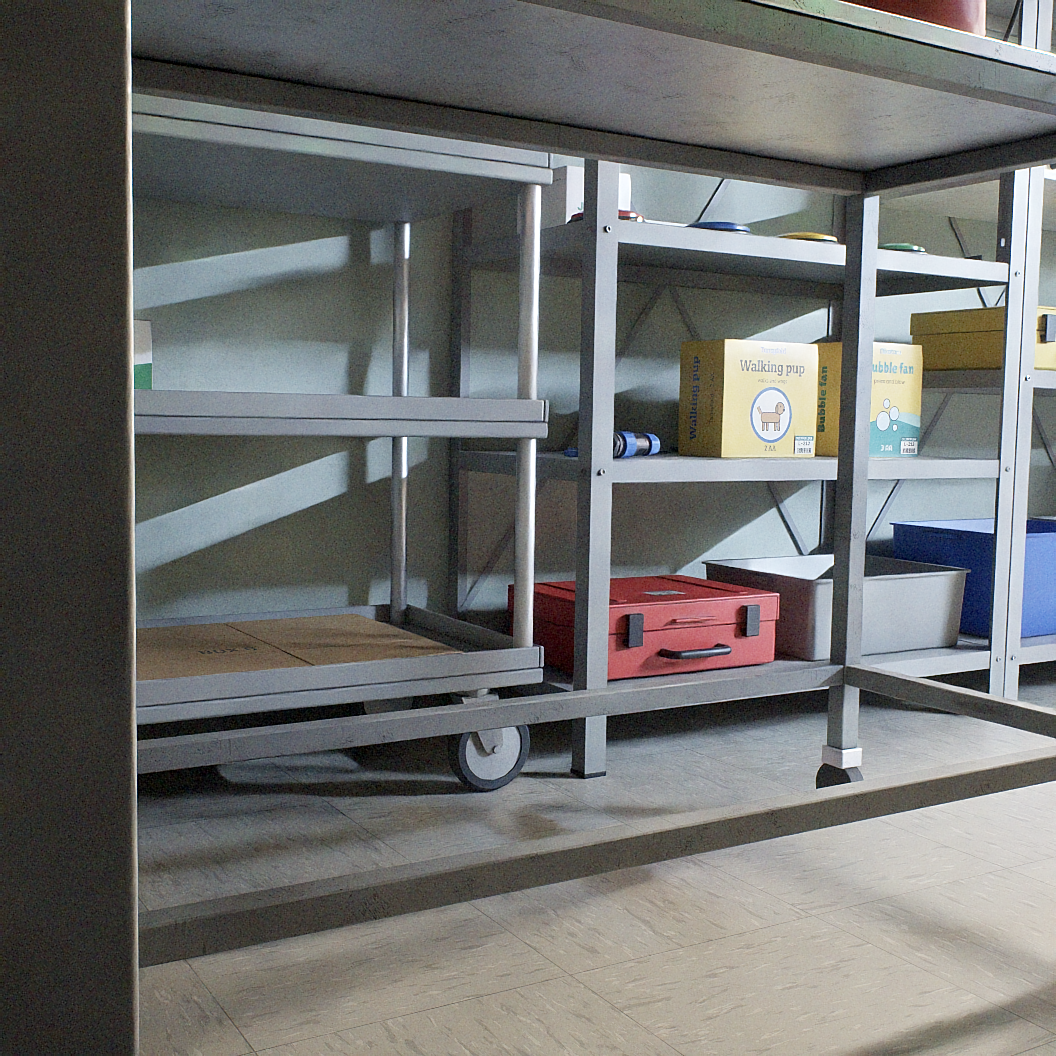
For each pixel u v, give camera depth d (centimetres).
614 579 224.2
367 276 209.4
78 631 24.4
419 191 177.7
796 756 200.4
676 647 200.4
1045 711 143.2
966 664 225.7
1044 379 230.1
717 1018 112.2
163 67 117.0
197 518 198.4
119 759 25.0
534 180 169.6
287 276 202.5
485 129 134.6
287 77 122.4
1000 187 229.3
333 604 211.1
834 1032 110.0
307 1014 111.5
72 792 24.6
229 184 175.0
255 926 82.8
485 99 129.5
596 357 180.7
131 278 24.5
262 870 146.3
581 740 186.1
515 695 230.0
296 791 177.0
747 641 207.7
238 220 197.8
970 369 244.5
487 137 134.8
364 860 150.2
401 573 210.3
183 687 151.1
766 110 132.0
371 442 212.1
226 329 198.3
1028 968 123.7
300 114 125.5
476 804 172.6
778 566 246.7
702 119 136.4
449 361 218.2
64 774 24.5
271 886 141.4
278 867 147.4
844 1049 107.0
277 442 203.9
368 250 209.1
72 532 24.2
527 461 173.7
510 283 223.0
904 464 213.9
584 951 125.7
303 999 114.3
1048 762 123.7
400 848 154.6
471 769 176.3
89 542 24.4
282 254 201.8
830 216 259.1
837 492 168.5
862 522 167.7
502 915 134.4
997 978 121.3
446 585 221.5
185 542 197.7
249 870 146.2
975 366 243.0
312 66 118.4
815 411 216.4
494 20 103.6
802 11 100.1
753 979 120.1
